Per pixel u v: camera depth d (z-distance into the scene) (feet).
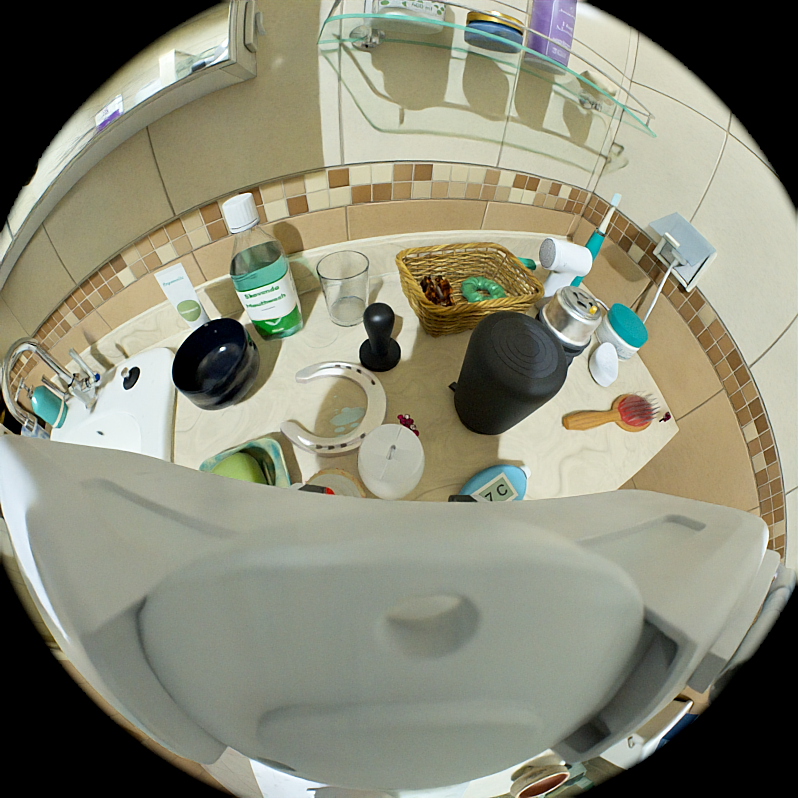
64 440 0.745
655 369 1.270
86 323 0.781
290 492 0.214
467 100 0.669
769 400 0.398
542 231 1.523
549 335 0.737
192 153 0.525
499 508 0.213
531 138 0.869
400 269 1.174
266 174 0.791
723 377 0.741
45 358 0.460
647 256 1.060
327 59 0.384
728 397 0.719
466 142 0.891
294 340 1.236
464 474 0.980
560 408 1.138
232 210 0.650
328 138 0.745
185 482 0.171
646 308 1.218
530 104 0.666
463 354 1.245
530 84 0.547
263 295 0.962
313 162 0.827
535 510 0.202
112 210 0.466
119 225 0.555
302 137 0.700
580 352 1.085
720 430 0.789
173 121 0.333
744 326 0.521
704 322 0.807
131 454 0.185
